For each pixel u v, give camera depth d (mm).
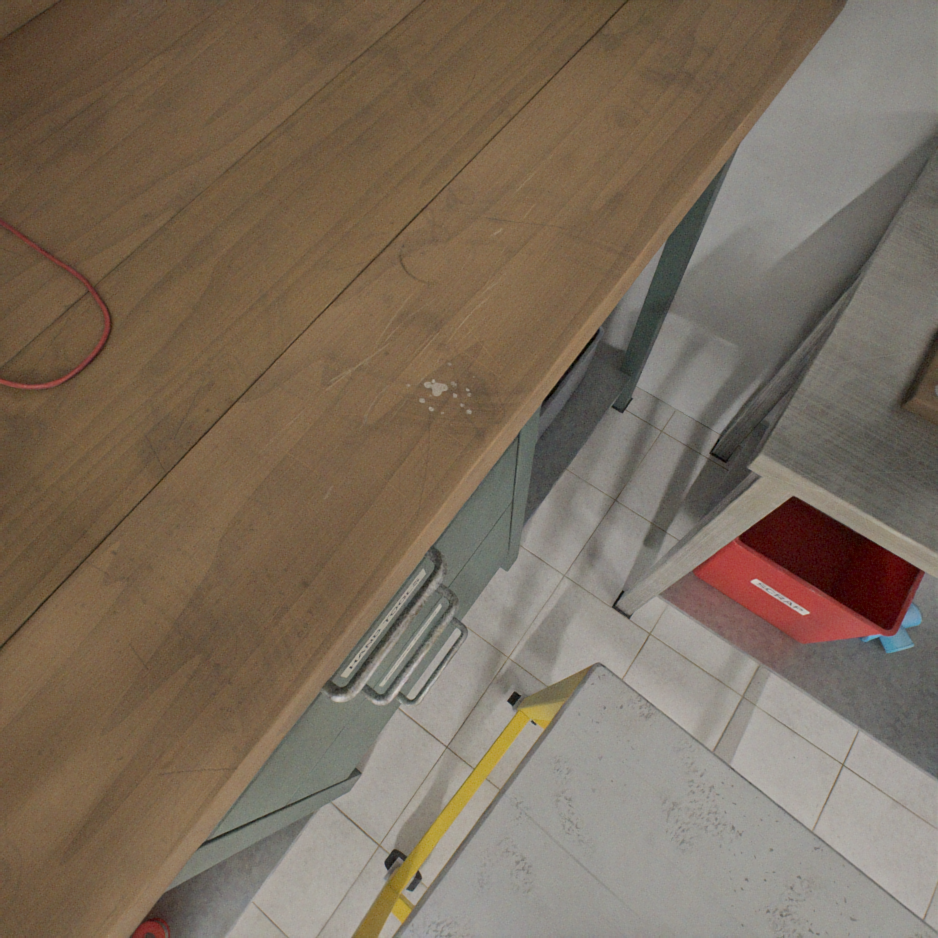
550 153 507
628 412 1412
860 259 848
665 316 1117
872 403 517
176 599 373
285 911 1059
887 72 662
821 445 504
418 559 411
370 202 493
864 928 281
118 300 465
